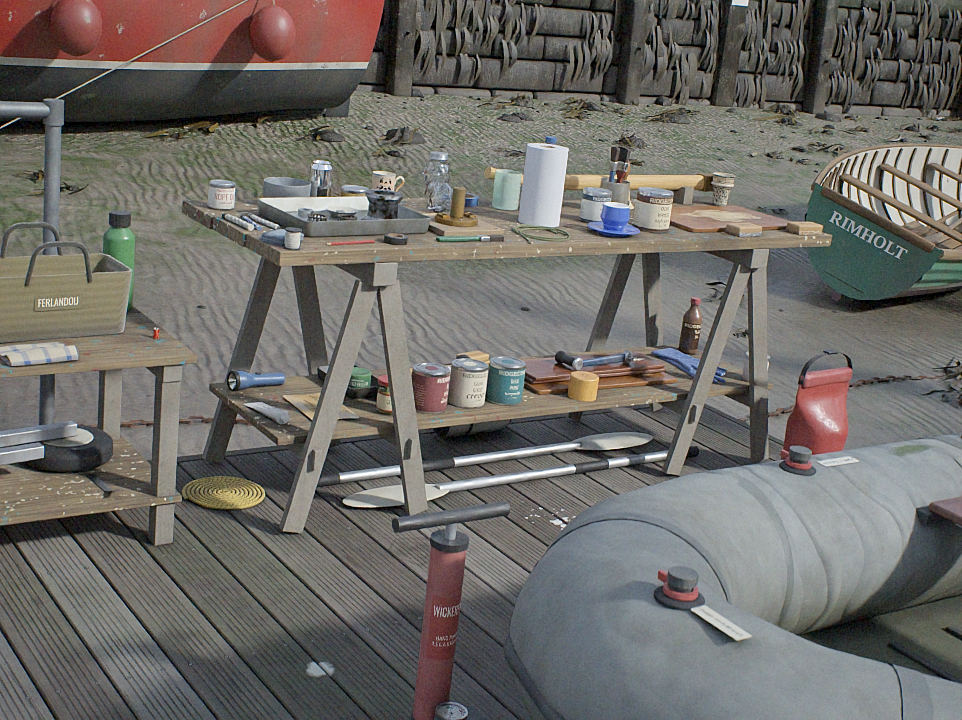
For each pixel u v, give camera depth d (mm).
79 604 3319
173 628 3259
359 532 3886
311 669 3151
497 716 3047
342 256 3610
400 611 3466
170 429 3586
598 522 2422
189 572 3541
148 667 3082
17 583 3386
